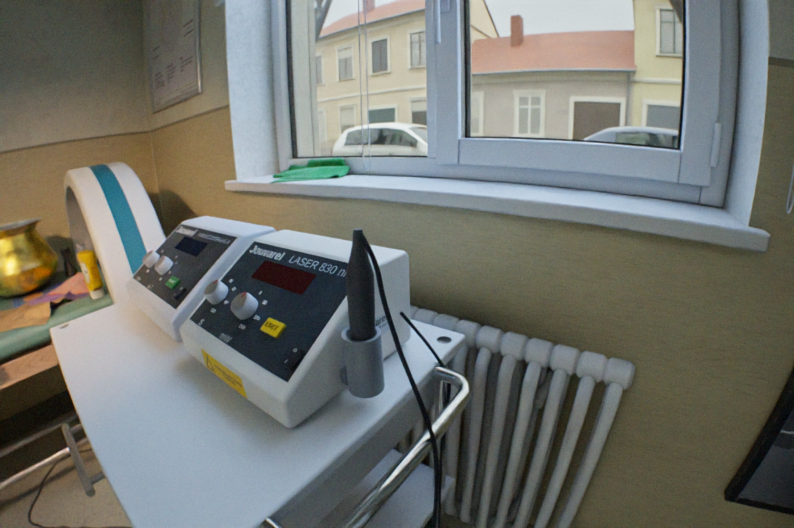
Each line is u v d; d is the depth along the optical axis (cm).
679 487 57.5
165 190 149.6
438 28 69.5
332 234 90.9
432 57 79.3
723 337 47.5
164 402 36.4
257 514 24.4
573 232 57.9
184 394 38.1
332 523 54.2
